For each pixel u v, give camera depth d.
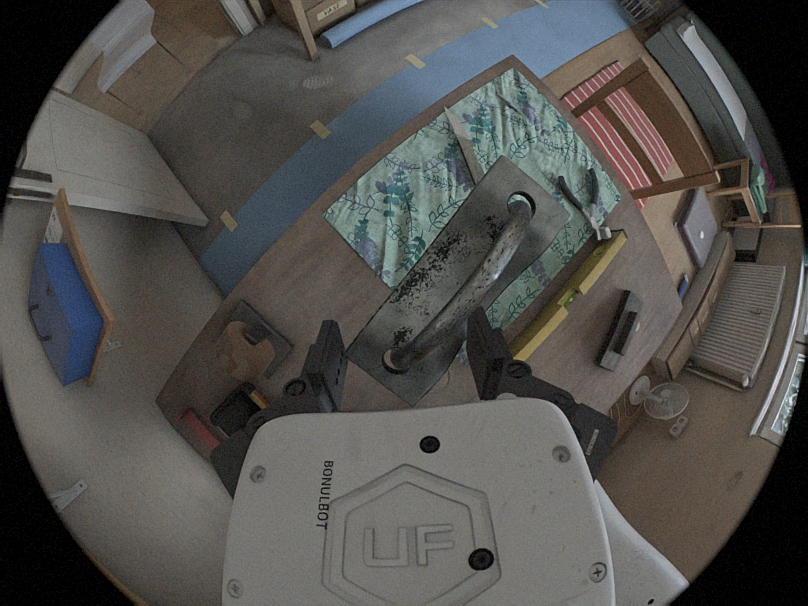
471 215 0.140
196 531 0.364
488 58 1.149
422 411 0.078
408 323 0.149
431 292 0.157
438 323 0.102
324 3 0.877
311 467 0.064
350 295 0.502
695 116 1.195
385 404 0.526
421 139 0.475
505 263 0.097
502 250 0.097
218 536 0.398
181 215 0.957
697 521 0.534
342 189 0.481
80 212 0.557
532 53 1.147
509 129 0.478
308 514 0.053
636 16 1.035
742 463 0.503
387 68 1.144
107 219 0.704
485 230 0.141
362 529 0.050
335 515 0.053
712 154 1.236
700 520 0.522
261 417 0.100
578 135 0.483
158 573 0.204
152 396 0.537
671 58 0.953
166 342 0.714
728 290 1.160
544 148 0.484
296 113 1.154
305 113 1.156
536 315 0.520
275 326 0.502
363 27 1.059
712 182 0.400
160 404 0.510
